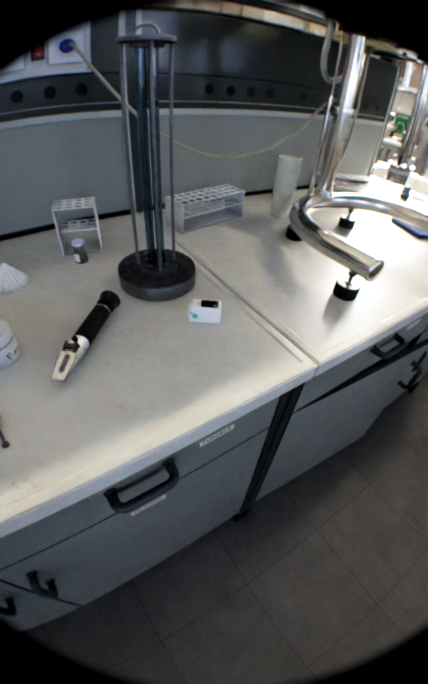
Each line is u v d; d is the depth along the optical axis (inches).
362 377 30.44
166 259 25.07
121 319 21.93
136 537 25.00
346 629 34.38
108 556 24.46
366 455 53.65
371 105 45.26
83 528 18.55
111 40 23.89
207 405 17.02
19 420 15.42
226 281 26.38
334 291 25.97
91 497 16.63
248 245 32.06
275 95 36.28
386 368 32.35
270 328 22.12
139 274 23.96
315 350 20.90
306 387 24.54
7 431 14.88
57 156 28.40
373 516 45.74
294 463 38.74
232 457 25.15
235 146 38.31
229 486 30.11
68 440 14.88
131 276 23.68
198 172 37.95
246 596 37.34
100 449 14.69
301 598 37.33
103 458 14.37
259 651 32.57
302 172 47.07
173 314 22.75
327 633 34.11
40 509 12.54
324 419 32.68
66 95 25.27
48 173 28.92
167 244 31.02
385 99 45.87
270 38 30.92
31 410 15.93
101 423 15.74
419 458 53.50
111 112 28.33
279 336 21.54
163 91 29.60
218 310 21.43
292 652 32.47
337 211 42.45
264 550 41.74
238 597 37.21
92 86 25.93
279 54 32.82
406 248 35.11
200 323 22.19
